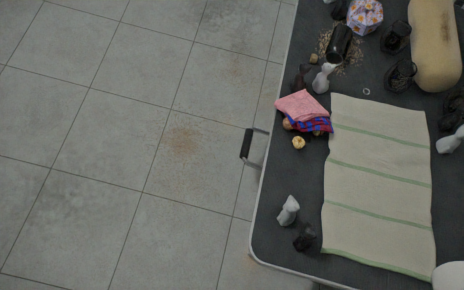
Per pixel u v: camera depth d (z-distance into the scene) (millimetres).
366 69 1262
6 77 1842
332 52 1277
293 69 1237
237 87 1935
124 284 1501
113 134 1765
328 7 1365
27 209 1591
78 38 1975
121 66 1926
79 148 1722
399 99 1222
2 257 1509
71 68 1895
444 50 1152
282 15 2166
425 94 1238
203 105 1873
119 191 1654
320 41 1296
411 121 1185
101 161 1705
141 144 1756
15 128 1737
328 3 1366
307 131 1090
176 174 1709
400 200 1072
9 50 1906
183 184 1692
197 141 1787
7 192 1614
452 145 1117
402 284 980
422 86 1197
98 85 1868
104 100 1836
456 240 1042
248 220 1649
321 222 1028
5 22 1974
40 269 1500
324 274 972
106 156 1717
